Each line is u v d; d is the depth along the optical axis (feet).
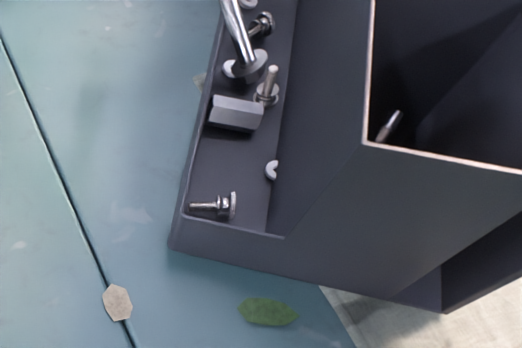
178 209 1.019
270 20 1.279
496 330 1.004
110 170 1.209
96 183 1.196
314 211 0.849
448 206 0.750
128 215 1.156
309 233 0.906
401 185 0.741
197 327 1.040
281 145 1.154
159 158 1.216
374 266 0.937
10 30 1.418
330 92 0.891
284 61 1.298
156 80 1.317
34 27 1.418
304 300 1.052
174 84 1.308
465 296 0.945
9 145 1.254
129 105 1.287
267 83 1.183
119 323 1.053
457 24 0.866
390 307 1.034
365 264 0.939
